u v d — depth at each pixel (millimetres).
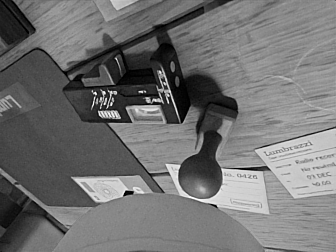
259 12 158
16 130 369
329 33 152
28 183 501
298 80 177
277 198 269
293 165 229
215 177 177
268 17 158
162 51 185
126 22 194
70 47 230
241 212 310
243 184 271
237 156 248
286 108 195
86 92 225
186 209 82
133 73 216
